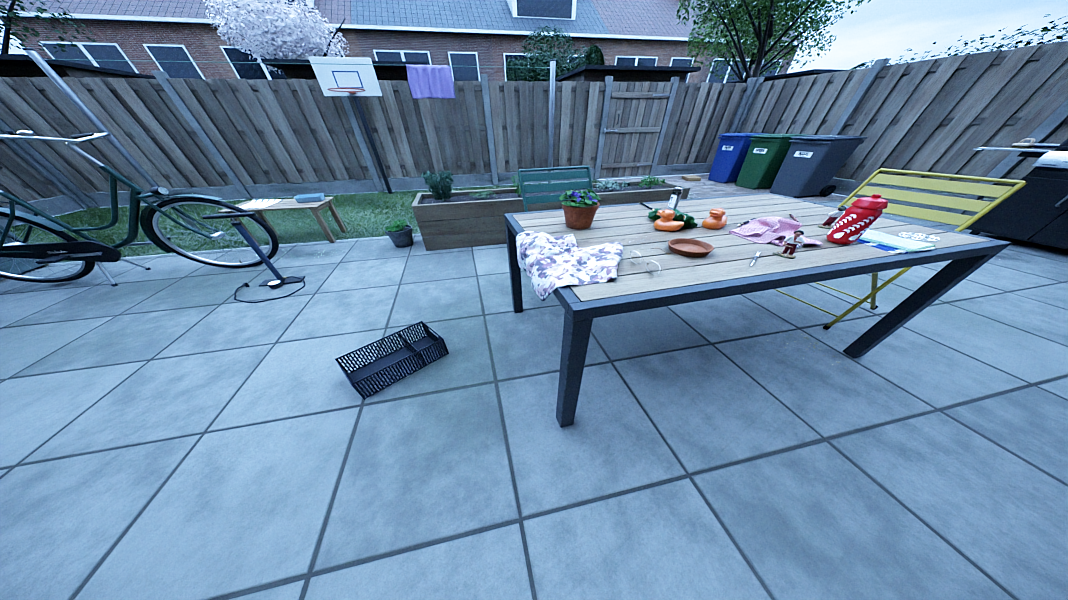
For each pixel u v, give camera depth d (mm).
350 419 1040
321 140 4019
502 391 1139
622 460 899
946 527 740
